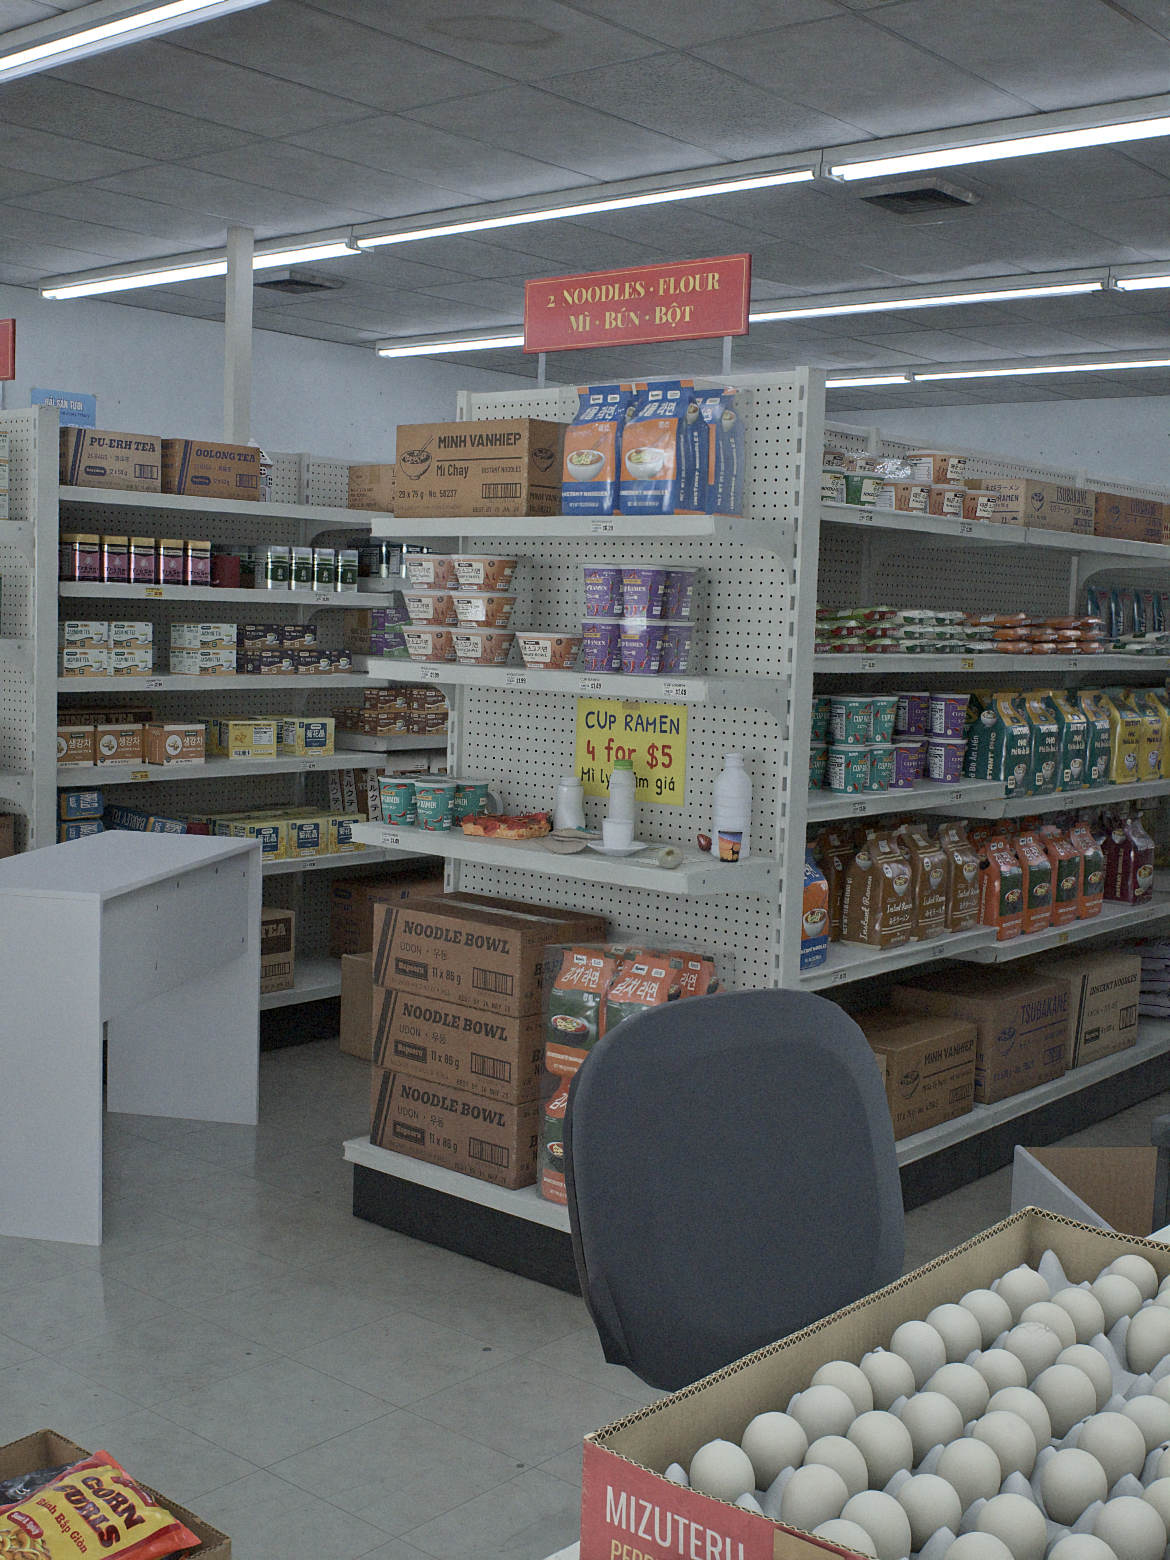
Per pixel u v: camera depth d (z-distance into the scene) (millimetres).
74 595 4725
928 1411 1223
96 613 5301
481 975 3681
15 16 5092
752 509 3558
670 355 11534
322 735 5555
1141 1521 1086
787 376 3483
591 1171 1728
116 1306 3432
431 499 3756
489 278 9018
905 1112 4099
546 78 5551
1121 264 8102
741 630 3590
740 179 6566
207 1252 3736
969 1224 4069
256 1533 2610
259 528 5745
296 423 11229
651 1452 1189
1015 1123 4532
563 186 6988
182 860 4177
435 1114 3791
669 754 3722
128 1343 3264
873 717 3898
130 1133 4545
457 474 3704
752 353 11314
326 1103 4883
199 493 5062
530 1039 3648
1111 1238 1567
